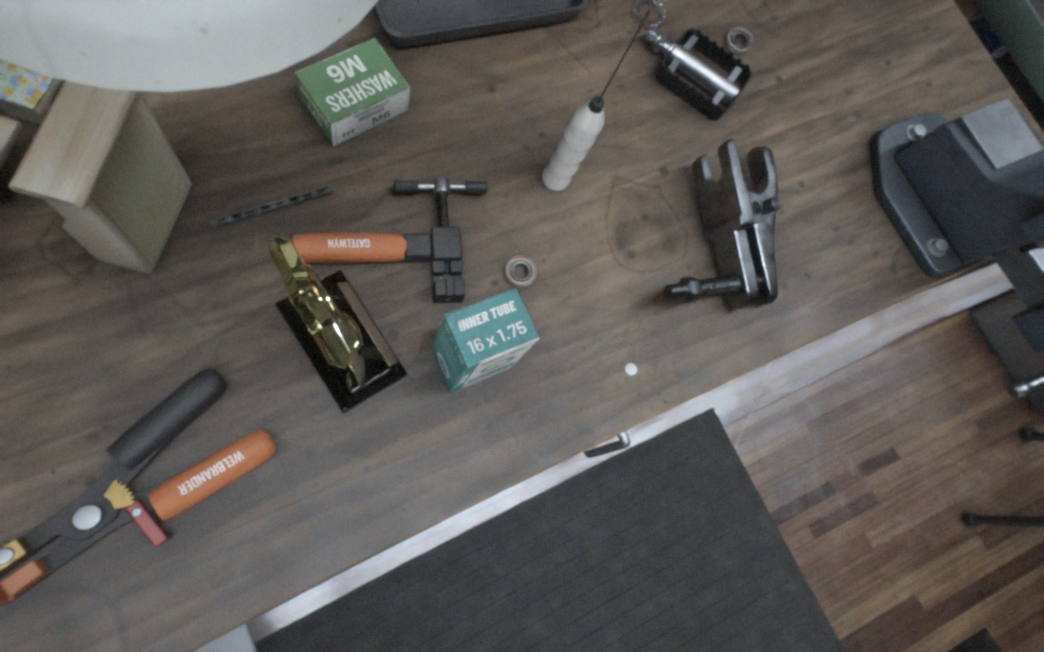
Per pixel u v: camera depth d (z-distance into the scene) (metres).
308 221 0.649
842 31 0.854
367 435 0.603
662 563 1.520
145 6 0.202
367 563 1.403
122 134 0.496
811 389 1.725
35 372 0.568
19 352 0.570
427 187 0.668
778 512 1.614
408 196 0.677
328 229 0.651
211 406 0.585
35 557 0.533
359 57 0.665
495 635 1.410
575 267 0.692
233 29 0.212
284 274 0.470
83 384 0.572
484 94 0.729
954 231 0.765
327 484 0.585
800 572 1.583
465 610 1.412
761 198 0.708
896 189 0.784
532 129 0.729
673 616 1.493
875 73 0.845
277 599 0.554
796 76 0.821
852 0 0.871
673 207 0.736
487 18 0.755
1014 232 0.712
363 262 0.639
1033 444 1.802
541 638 1.426
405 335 0.636
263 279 0.625
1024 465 1.779
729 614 1.519
